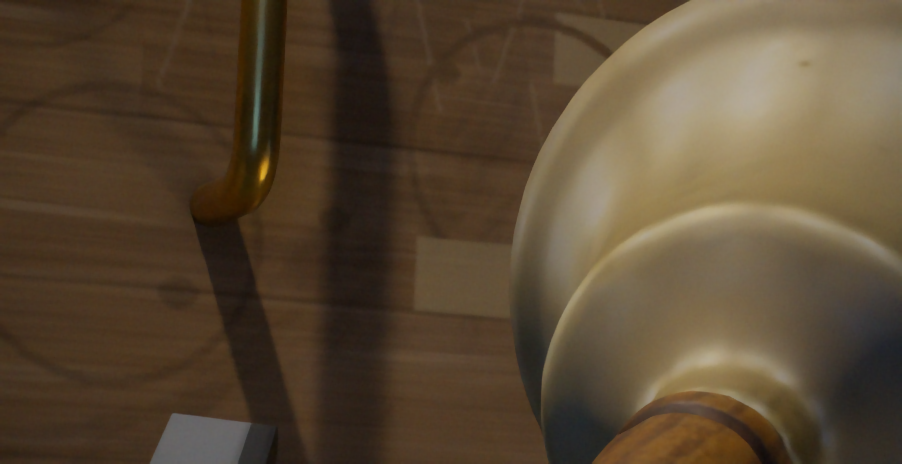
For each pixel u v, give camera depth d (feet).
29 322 1.918
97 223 1.951
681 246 0.716
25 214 1.927
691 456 0.613
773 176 0.746
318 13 2.056
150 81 1.984
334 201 2.042
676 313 0.711
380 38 2.078
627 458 0.606
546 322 0.885
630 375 0.716
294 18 2.046
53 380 1.921
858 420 0.694
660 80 0.857
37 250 1.927
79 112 1.955
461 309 2.081
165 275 1.970
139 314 1.957
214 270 1.989
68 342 1.929
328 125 2.047
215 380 1.978
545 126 2.136
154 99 1.984
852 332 0.696
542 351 0.895
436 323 2.069
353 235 2.046
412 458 2.045
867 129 0.785
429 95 2.091
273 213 2.017
